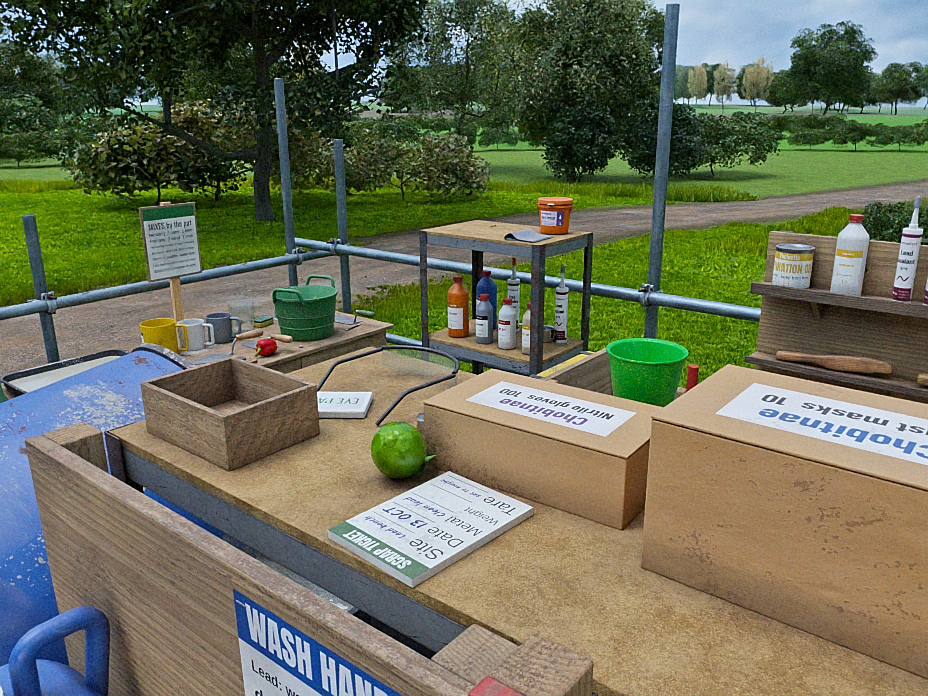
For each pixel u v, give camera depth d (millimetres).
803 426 543
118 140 35812
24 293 18383
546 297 18056
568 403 749
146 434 855
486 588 578
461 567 604
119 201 44155
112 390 1214
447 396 770
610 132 49482
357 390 986
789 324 2451
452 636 565
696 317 16338
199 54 24279
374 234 28123
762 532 530
